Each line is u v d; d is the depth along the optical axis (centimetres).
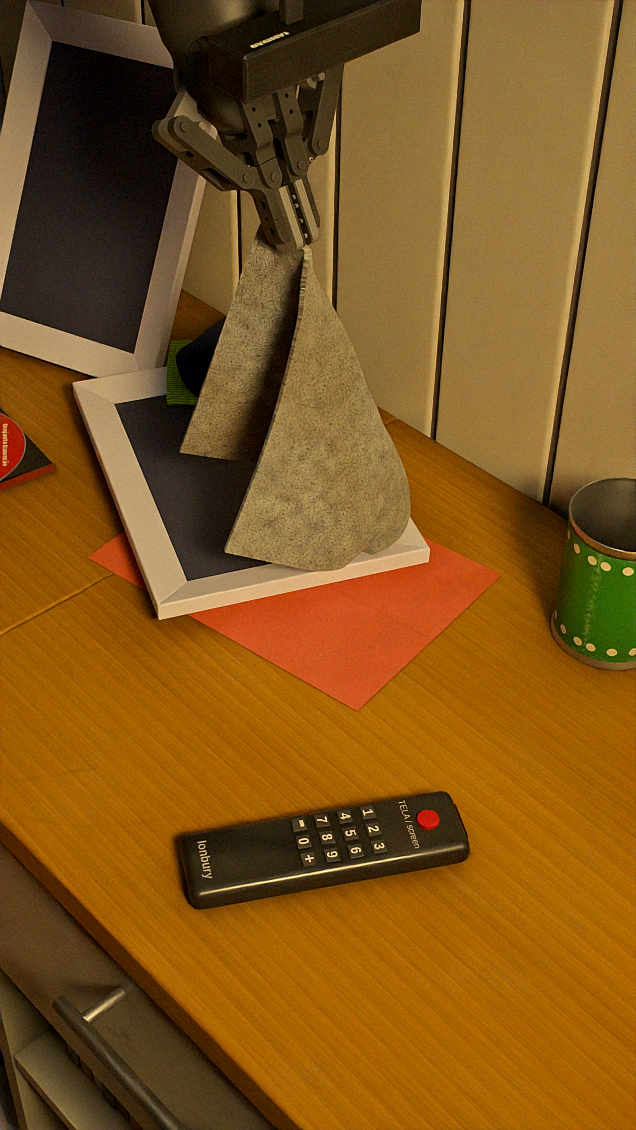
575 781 87.4
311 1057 73.3
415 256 107.2
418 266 107.5
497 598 99.8
